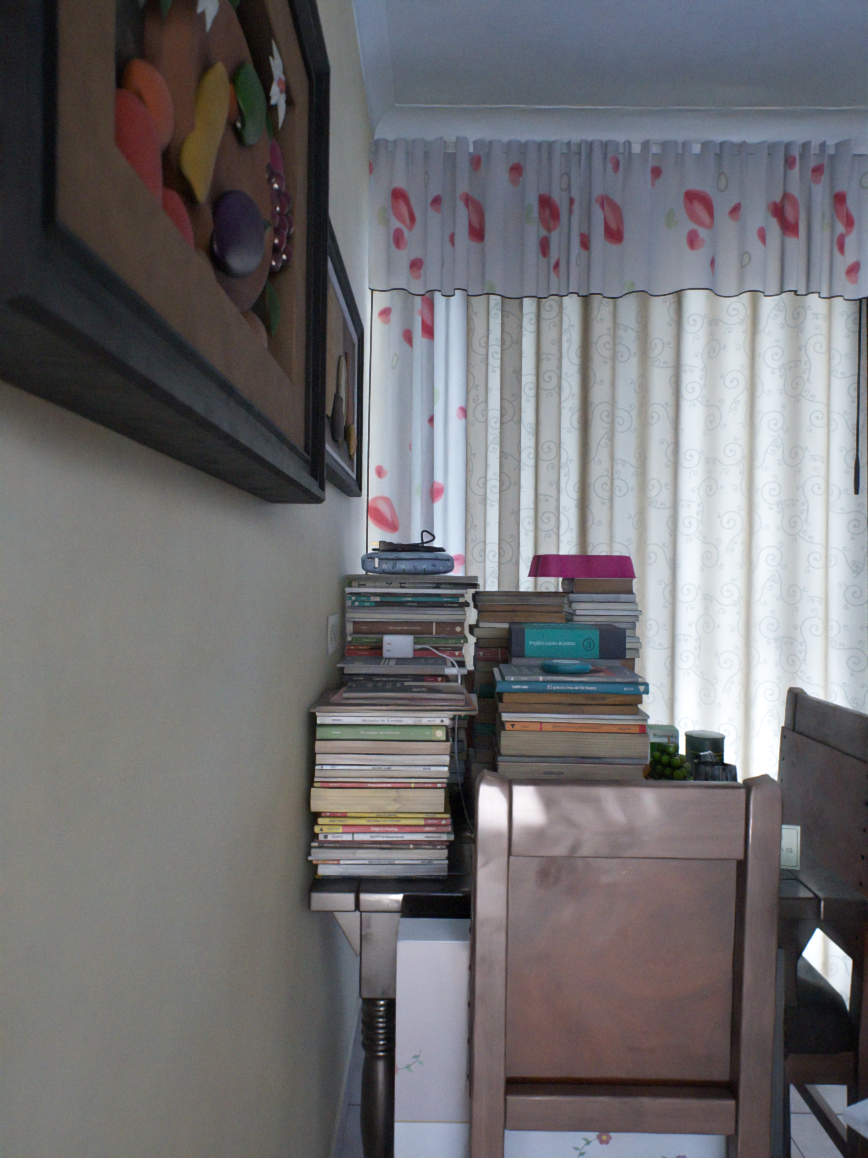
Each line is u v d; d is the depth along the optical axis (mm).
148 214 404
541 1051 988
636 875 972
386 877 1151
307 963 1238
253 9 678
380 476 2159
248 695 822
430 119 2191
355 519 1874
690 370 2190
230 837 757
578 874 972
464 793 1603
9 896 365
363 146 1963
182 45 492
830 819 1493
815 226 2017
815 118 2180
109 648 471
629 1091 973
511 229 2050
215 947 711
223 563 719
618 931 977
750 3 1765
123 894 498
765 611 2190
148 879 541
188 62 496
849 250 2046
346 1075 1784
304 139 856
